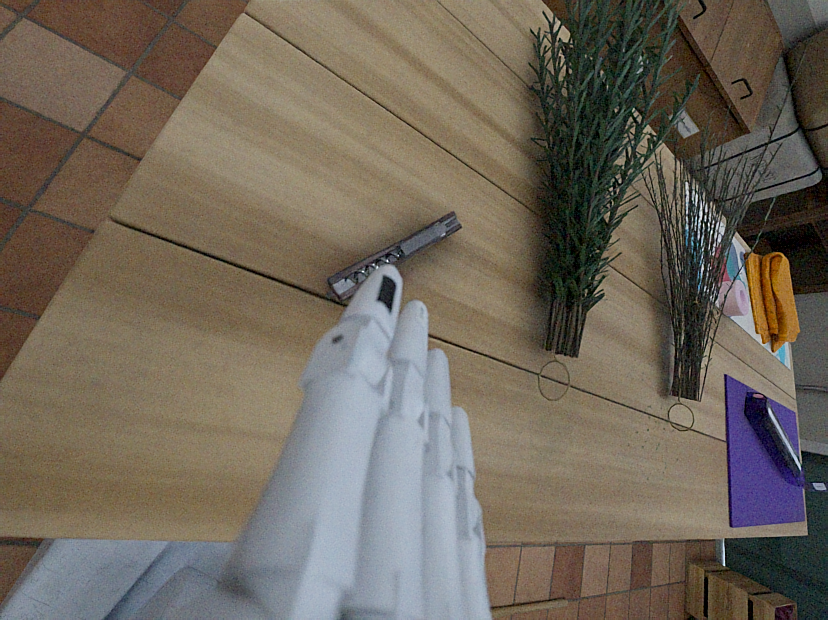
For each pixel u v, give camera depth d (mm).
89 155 737
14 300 643
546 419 265
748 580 1861
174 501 137
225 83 171
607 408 312
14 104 682
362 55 220
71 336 128
